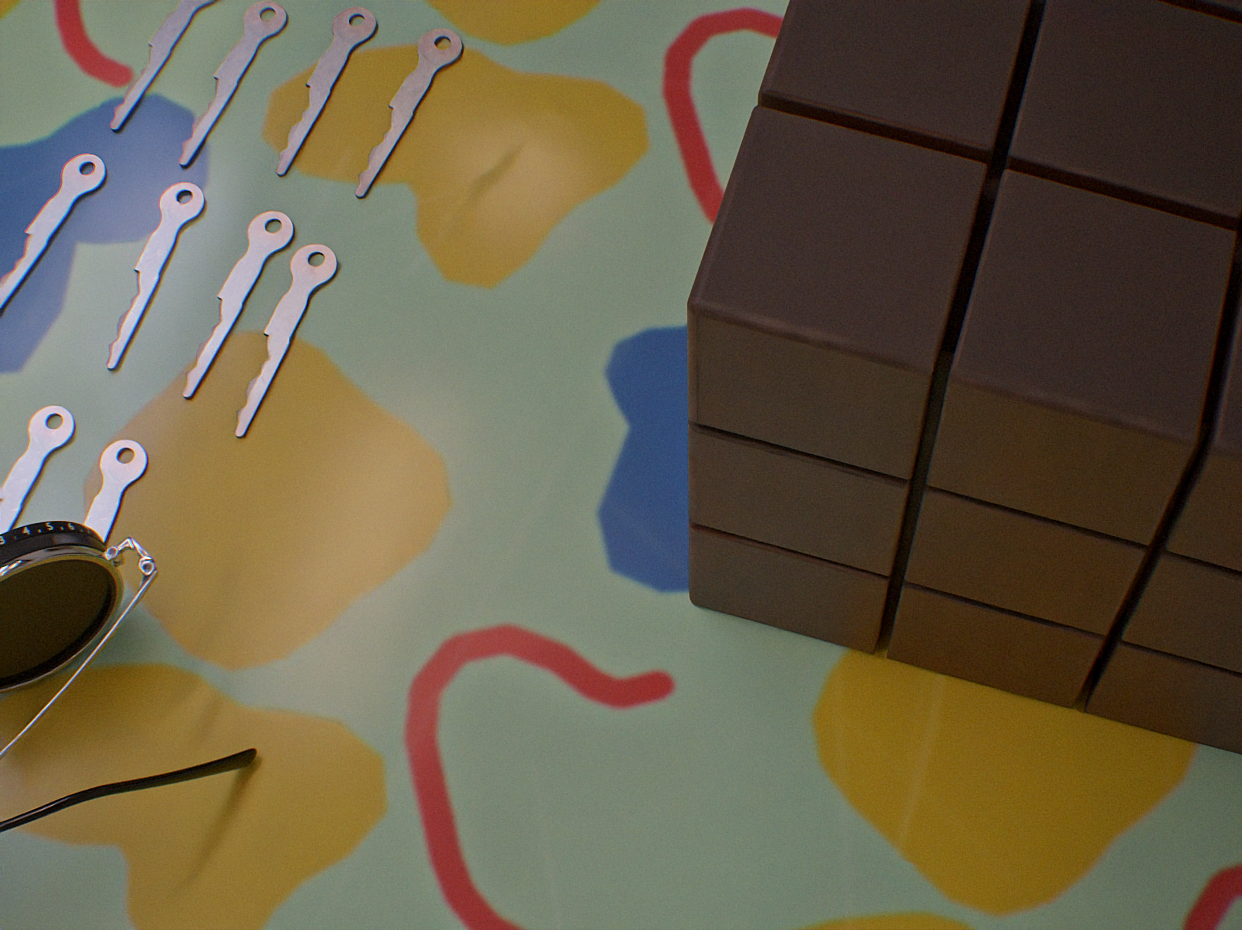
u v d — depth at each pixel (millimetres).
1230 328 412
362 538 557
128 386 579
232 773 532
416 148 607
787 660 538
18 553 501
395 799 528
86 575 521
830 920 510
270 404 575
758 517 484
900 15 436
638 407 569
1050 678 514
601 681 538
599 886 516
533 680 539
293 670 543
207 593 553
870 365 407
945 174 420
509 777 529
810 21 437
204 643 547
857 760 526
